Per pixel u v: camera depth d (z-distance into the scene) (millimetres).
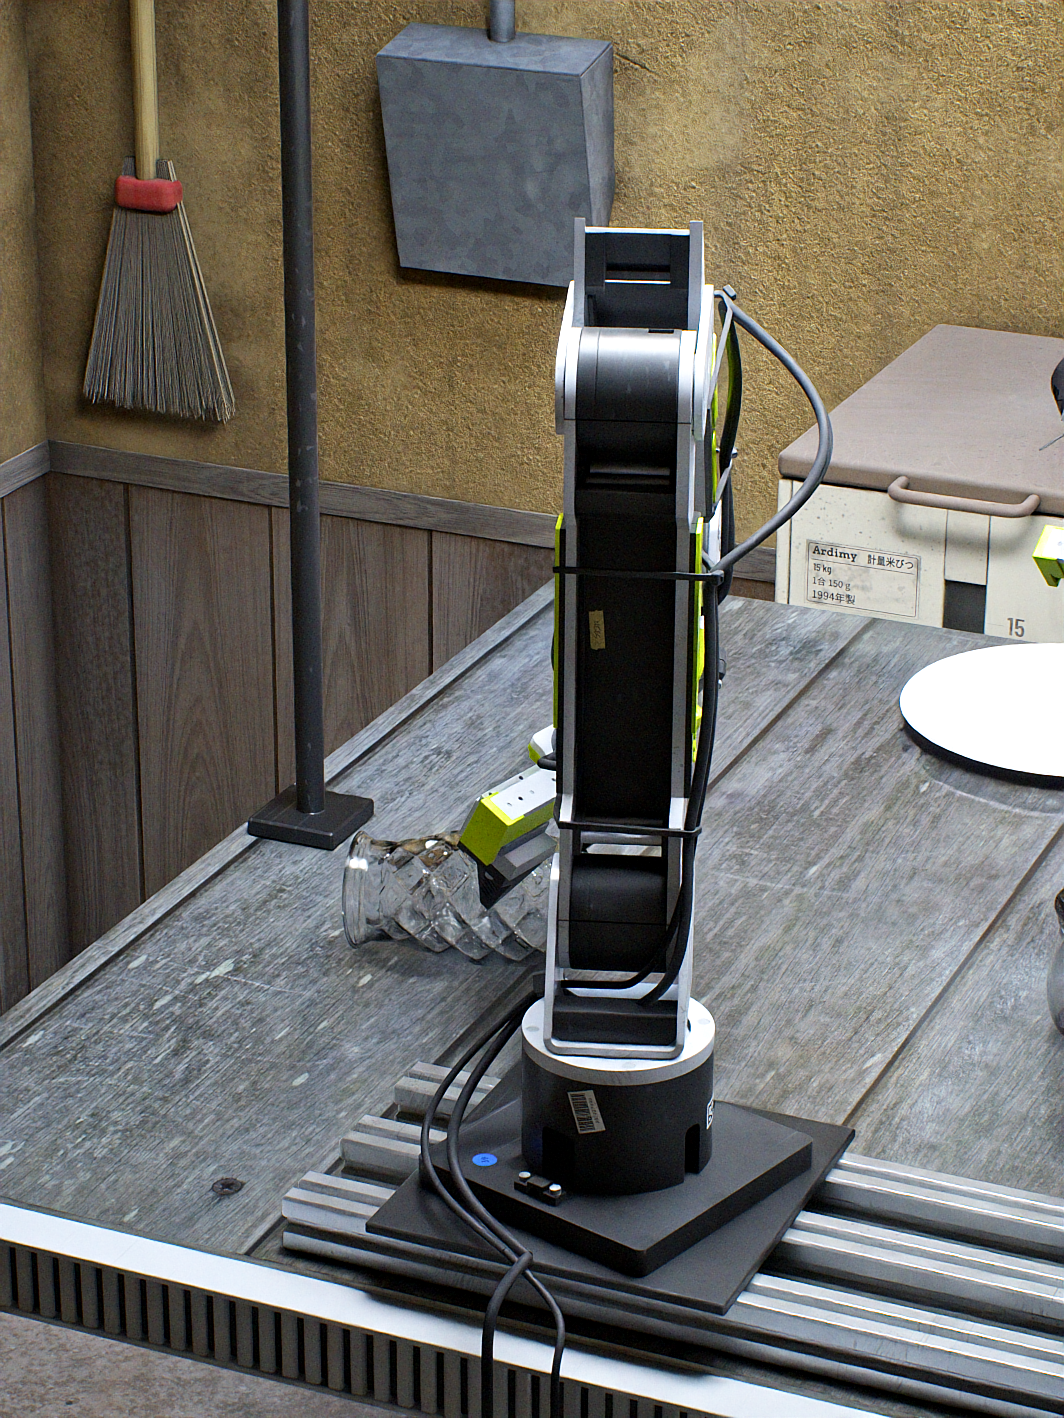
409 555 3342
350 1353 1743
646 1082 1719
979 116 2963
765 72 3027
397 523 3329
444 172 3123
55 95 3322
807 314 3088
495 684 2488
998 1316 1713
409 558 3343
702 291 1697
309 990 2055
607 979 2069
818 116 3021
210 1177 1858
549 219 3105
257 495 3382
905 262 3034
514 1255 1695
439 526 3311
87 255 3369
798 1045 1994
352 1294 1758
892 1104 1932
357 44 3176
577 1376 1692
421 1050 1988
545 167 3077
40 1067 1968
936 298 3034
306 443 2163
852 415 2767
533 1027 1756
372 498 3331
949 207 3001
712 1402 1672
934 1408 1662
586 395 1646
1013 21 2923
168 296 3298
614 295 1726
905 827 2267
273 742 3480
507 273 3154
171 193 3249
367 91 3188
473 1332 1727
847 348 3084
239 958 2093
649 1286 1691
